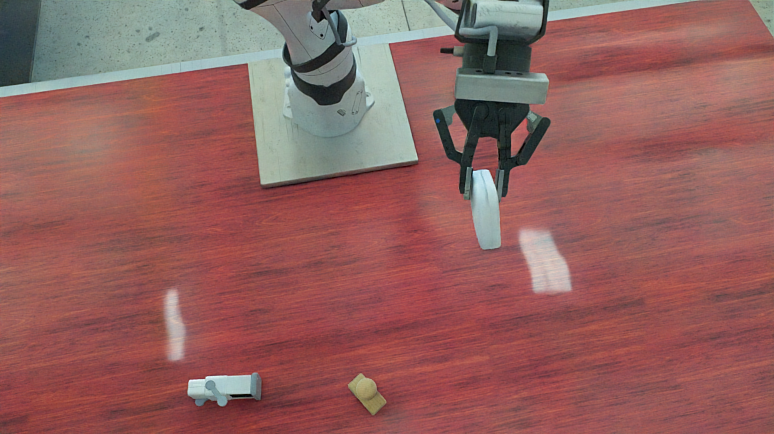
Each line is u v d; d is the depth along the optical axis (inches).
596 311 37.74
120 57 85.84
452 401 35.07
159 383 35.40
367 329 37.06
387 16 90.13
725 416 34.82
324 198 41.40
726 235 40.35
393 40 48.48
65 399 34.92
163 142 43.46
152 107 44.93
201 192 41.53
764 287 38.61
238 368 35.86
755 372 36.04
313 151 42.41
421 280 38.62
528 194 41.70
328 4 32.09
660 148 43.62
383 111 44.13
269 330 36.97
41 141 43.40
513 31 21.83
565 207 41.24
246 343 36.57
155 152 43.04
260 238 39.91
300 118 42.55
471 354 36.39
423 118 44.69
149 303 37.71
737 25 49.46
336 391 35.28
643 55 47.82
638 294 38.31
